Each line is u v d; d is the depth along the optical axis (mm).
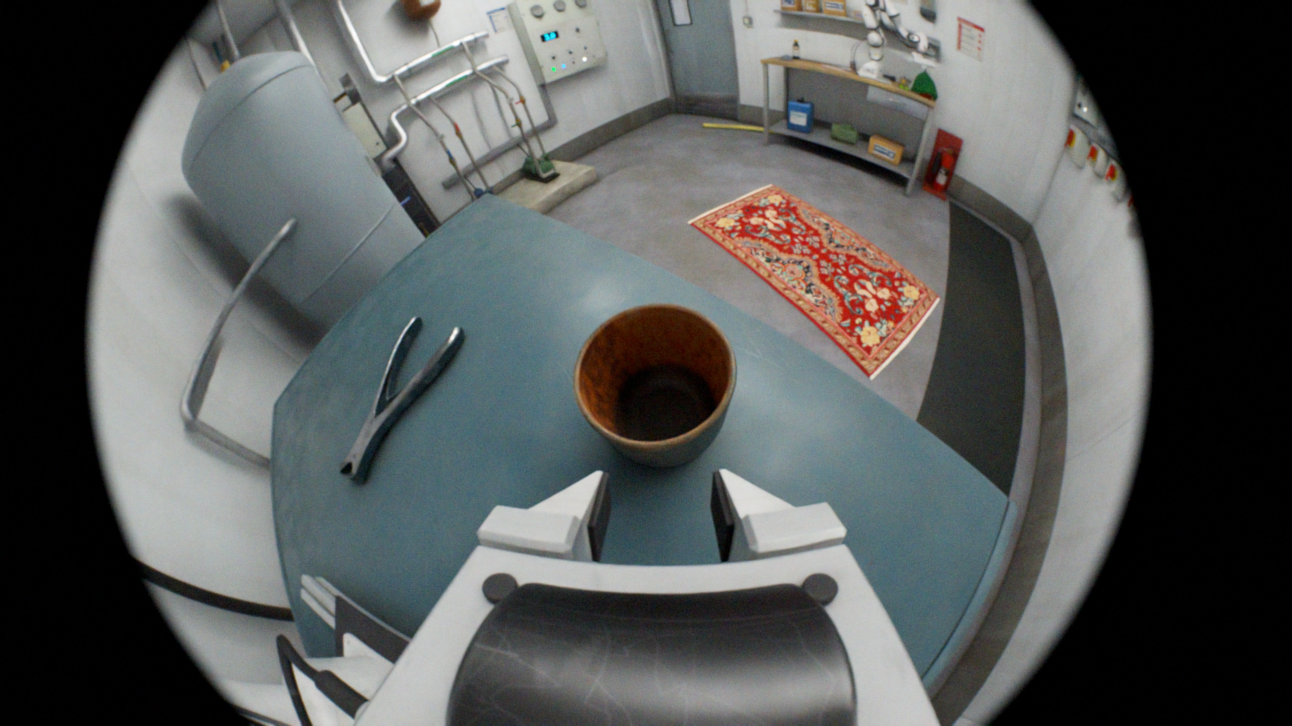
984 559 78
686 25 2303
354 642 106
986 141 945
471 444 241
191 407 174
